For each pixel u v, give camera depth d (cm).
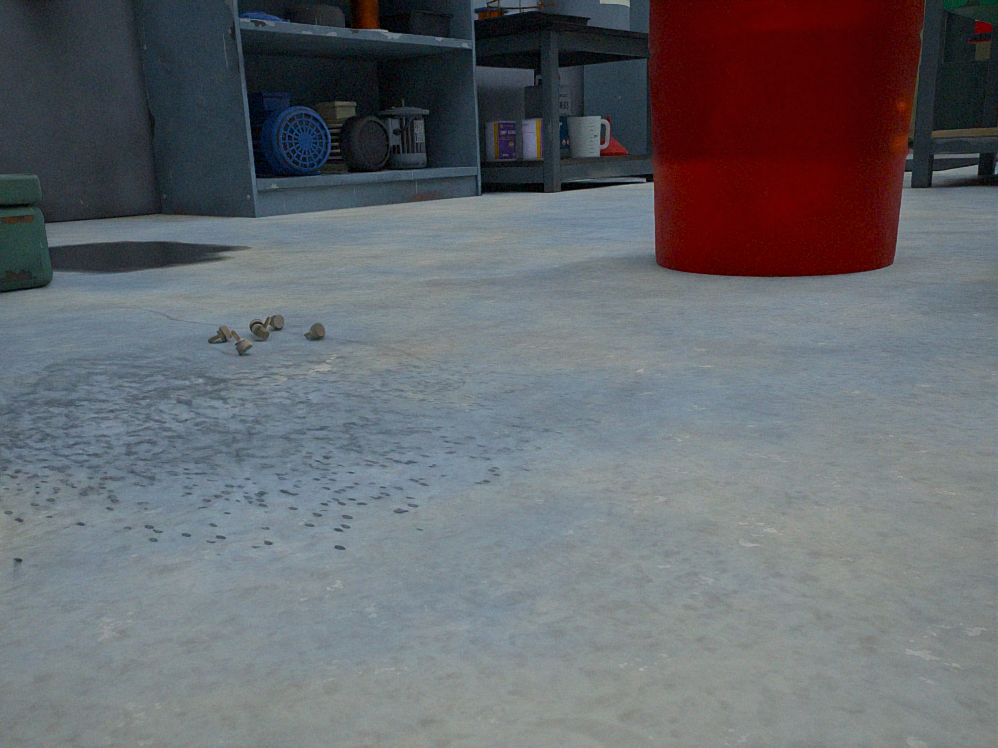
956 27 523.9
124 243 162.8
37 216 106.9
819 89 89.2
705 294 86.1
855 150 91.5
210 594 30.7
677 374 57.1
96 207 236.2
